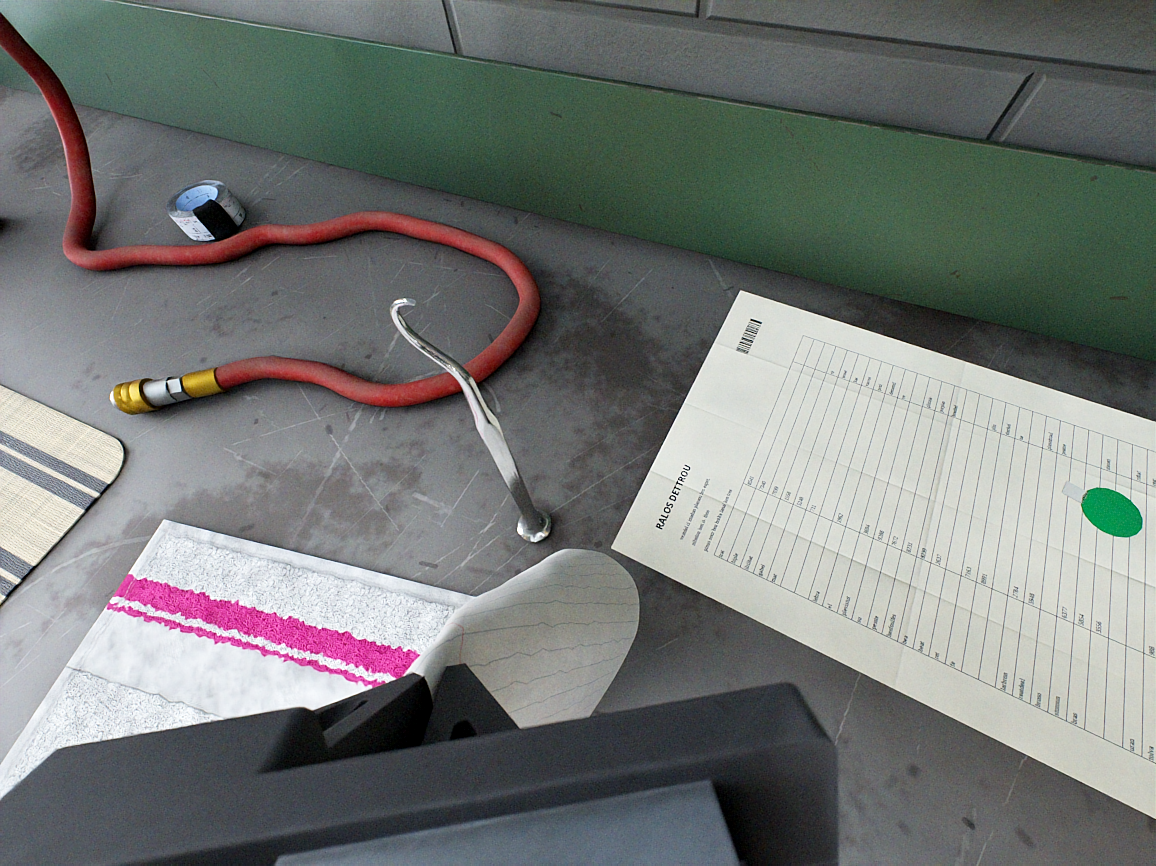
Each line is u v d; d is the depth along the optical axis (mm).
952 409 333
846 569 288
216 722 58
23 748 265
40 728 269
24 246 474
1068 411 327
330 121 458
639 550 300
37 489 343
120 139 554
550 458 334
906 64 303
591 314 392
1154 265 293
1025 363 347
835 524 301
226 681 275
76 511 334
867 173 313
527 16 366
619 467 327
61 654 291
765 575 289
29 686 284
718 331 376
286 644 282
